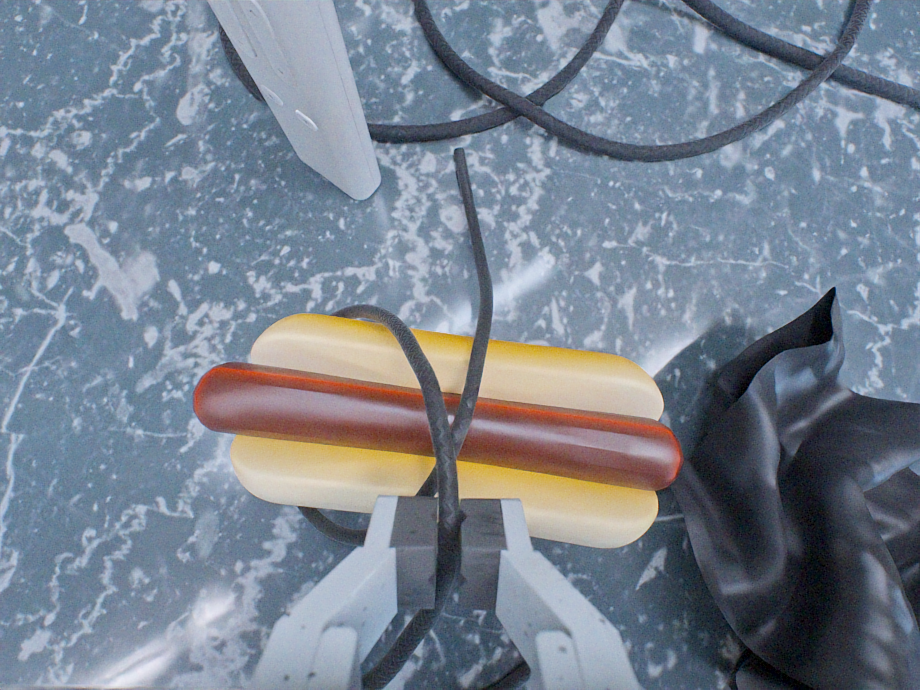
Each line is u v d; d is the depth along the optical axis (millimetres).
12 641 153
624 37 200
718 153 191
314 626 67
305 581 158
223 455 165
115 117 186
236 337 172
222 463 164
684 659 158
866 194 190
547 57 197
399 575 87
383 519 91
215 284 175
